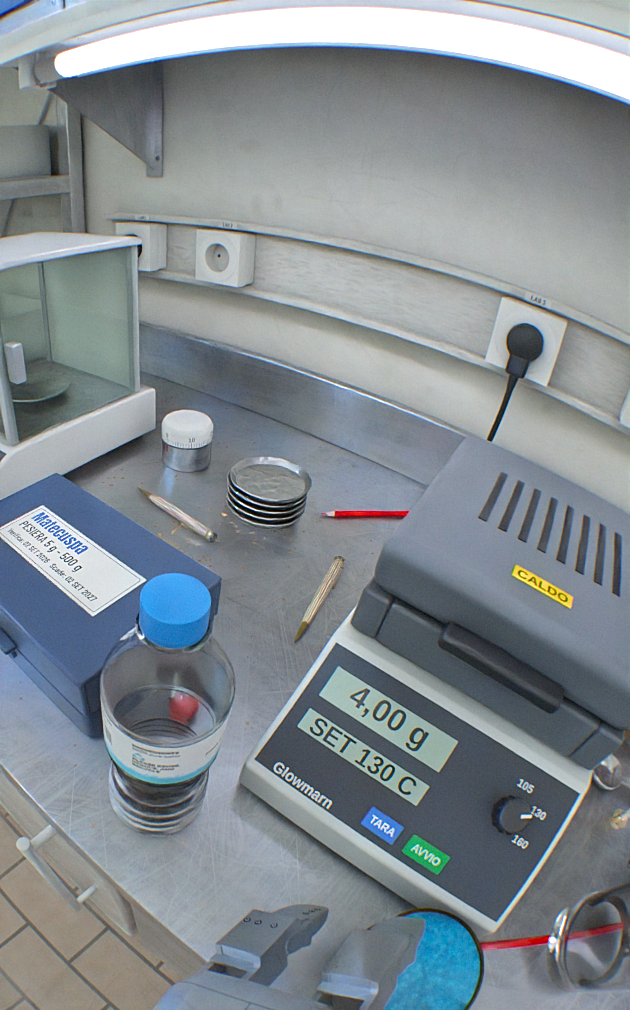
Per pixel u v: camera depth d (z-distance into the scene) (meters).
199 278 0.642
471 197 0.387
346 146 0.444
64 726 0.364
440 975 0.188
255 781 0.305
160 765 0.216
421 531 0.269
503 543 0.261
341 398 0.629
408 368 0.557
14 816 0.977
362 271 0.519
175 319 0.774
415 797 0.257
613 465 0.419
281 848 0.293
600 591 0.229
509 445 0.509
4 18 0.305
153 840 0.300
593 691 0.202
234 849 0.294
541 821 0.220
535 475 0.321
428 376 0.543
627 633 0.205
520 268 0.395
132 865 0.287
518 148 0.316
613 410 0.385
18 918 0.944
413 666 0.292
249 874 0.281
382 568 0.276
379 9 0.158
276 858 0.288
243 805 0.317
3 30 0.317
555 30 0.106
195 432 0.581
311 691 0.306
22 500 0.442
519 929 0.225
